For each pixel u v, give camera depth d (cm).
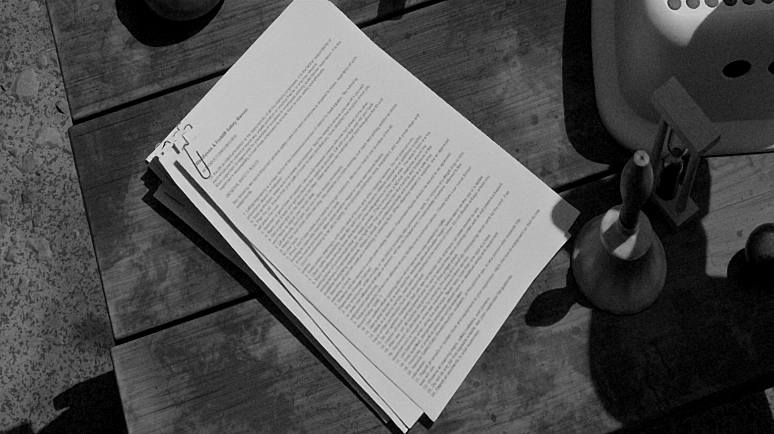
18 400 241.0
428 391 147.9
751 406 230.2
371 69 161.6
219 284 155.3
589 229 152.6
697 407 147.7
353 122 159.2
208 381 151.5
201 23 167.1
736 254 151.6
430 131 158.3
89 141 162.8
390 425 148.2
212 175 156.1
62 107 259.6
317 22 164.3
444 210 154.8
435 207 155.0
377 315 151.1
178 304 154.9
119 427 237.8
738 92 152.4
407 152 157.6
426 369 148.8
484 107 160.2
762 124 155.2
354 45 162.9
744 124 155.3
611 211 148.5
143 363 152.8
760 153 155.5
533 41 162.7
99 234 158.6
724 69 159.4
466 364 148.6
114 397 239.8
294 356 151.7
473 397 148.5
